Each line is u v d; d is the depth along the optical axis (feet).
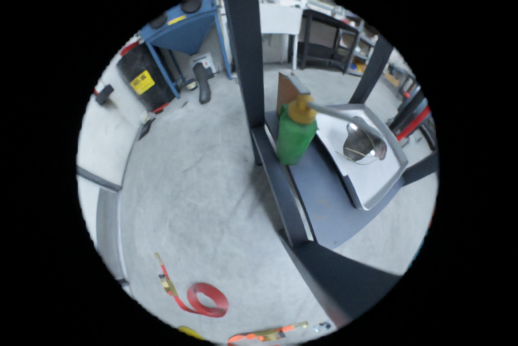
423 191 1.045
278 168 0.821
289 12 1.340
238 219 1.511
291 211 0.683
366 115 0.974
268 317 0.735
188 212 1.575
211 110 2.672
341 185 0.659
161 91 2.827
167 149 2.222
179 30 1.243
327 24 2.093
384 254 0.867
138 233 1.343
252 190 1.687
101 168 1.180
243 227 1.457
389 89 4.530
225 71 4.230
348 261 0.219
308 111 0.397
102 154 1.235
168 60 2.698
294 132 0.460
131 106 2.349
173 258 1.206
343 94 2.890
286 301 0.878
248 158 1.931
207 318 0.672
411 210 1.019
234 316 0.750
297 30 2.011
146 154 2.261
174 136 2.390
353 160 0.720
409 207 1.073
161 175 1.918
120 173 1.891
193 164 1.965
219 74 4.098
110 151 1.546
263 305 0.869
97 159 1.050
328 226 0.557
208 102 2.889
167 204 1.640
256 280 1.091
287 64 4.311
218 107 2.699
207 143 2.157
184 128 2.472
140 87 2.091
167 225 1.468
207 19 1.266
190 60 2.951
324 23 2.085
